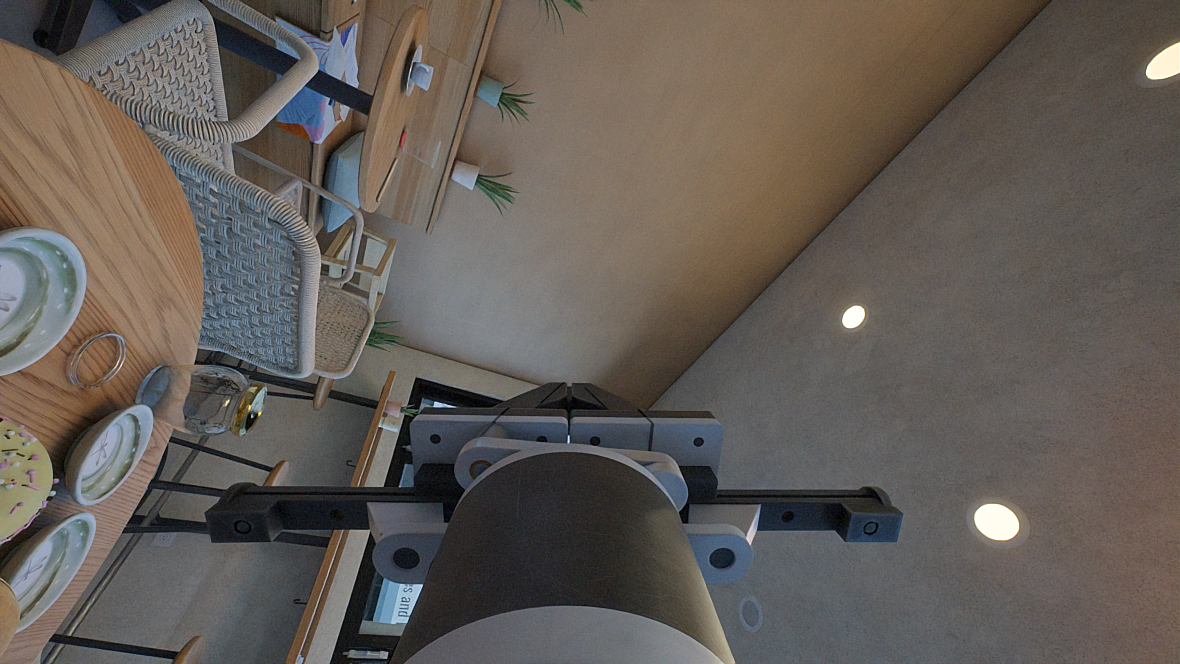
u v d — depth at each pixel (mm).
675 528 87
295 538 2187
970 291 1968
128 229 387
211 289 833
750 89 2238
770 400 2817
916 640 1769
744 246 2899
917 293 2174
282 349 944
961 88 2290
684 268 3003
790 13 2027
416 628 63
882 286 2352
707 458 128
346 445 2728
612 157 2449
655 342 3496
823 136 2419
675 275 3041
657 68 2153
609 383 3827
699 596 70
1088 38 1890
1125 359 1504
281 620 2081
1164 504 1350
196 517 2179
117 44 722
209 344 979
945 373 1956
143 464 540
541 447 99
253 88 1653
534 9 1971
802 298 2829
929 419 1957
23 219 295
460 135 2178
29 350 305
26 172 288
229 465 2377
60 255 307
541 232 2761
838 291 2595
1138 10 1774
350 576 2310
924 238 2227
